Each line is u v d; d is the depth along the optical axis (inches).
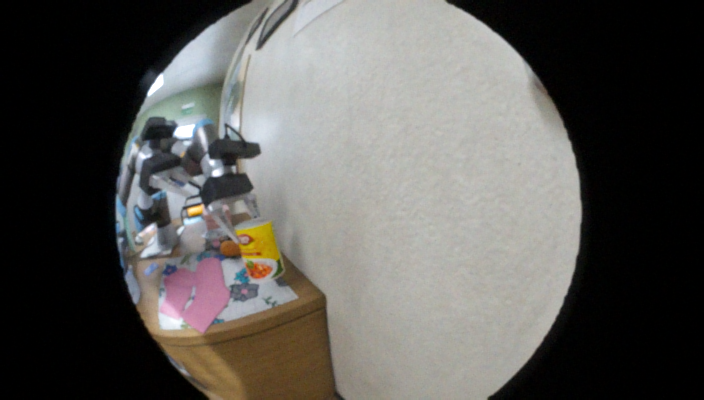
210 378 8.29
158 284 11.37
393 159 8.00
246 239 11.79
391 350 10.20
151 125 5.08
